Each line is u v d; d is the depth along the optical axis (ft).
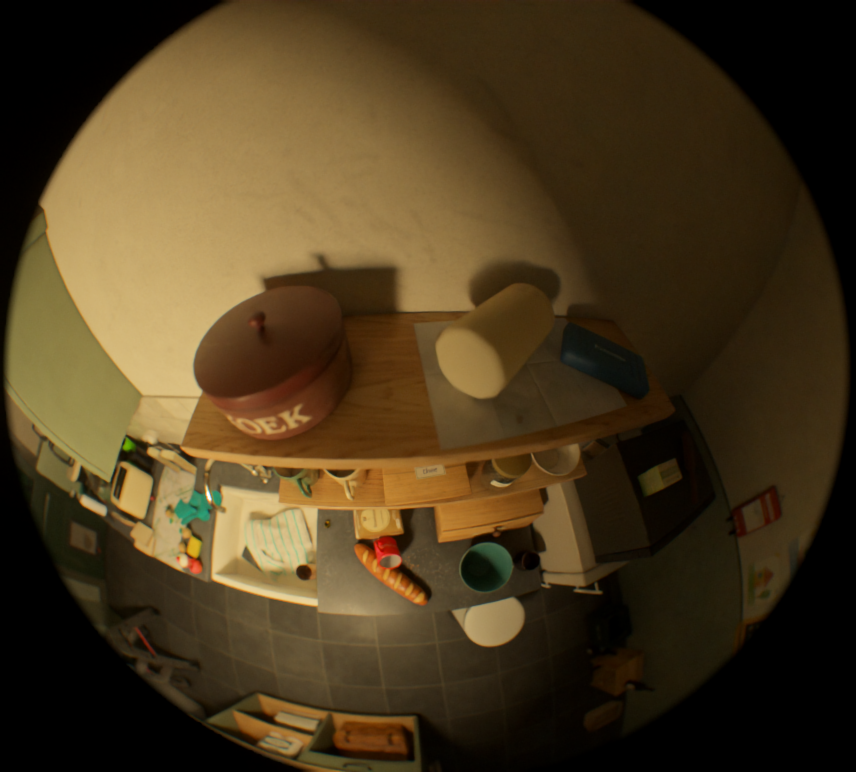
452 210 0.917
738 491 1.379
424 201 0.877
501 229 0.994
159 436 2.280
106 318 0.802
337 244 0.977
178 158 0.423
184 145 0.392
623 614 2.592
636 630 2.027
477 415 0.912
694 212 0.749
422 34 0.295
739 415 1.683
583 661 2.174
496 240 1.037
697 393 2.624
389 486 1.445
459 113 0.588
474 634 2.235
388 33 0.280
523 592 2.062
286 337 0.740
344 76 0.417
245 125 0.460
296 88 0.408
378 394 0.951
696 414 2.615
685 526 1.098
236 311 0.836
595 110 0.489
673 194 0.710
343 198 0.822
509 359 0.773
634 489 1.429
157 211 0.553
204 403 0.833
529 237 1.026
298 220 0.854
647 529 1.179
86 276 0.481
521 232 1.006
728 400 1.939
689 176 0.578
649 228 0.919
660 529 1.149
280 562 2.525
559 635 2.944
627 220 0.906
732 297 1.274
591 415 0.928
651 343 1.754
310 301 0.882
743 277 1.041
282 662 2.109
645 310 1.427
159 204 0.533
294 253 0.969
